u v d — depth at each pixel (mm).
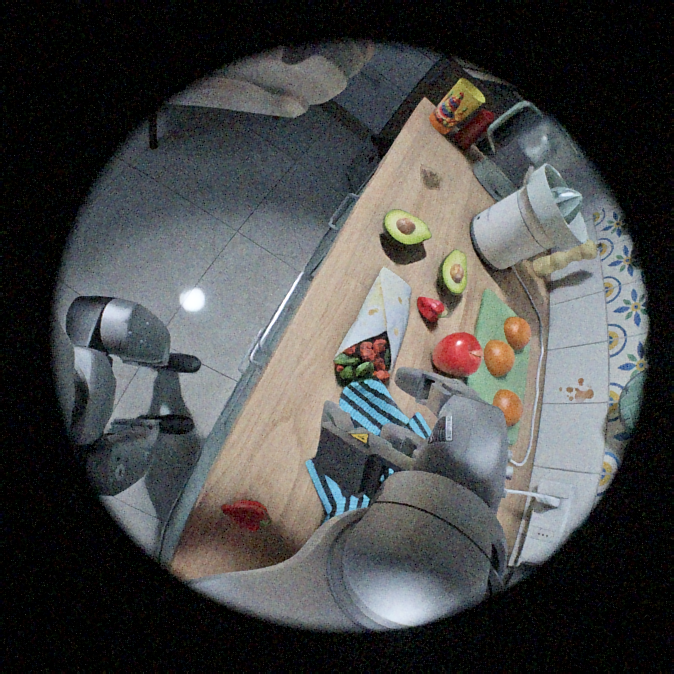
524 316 618
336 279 383
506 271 616
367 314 356
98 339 340
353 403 349
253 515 244
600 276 598
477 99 502
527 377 576
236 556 255
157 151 1054
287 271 1260
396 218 421
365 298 401
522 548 446
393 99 1377
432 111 623
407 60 1147
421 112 595
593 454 436
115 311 357
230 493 268
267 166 1314
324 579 52
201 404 985
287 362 326
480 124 572
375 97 1400
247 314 1135
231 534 259
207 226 1118
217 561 245
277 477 294
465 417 126
